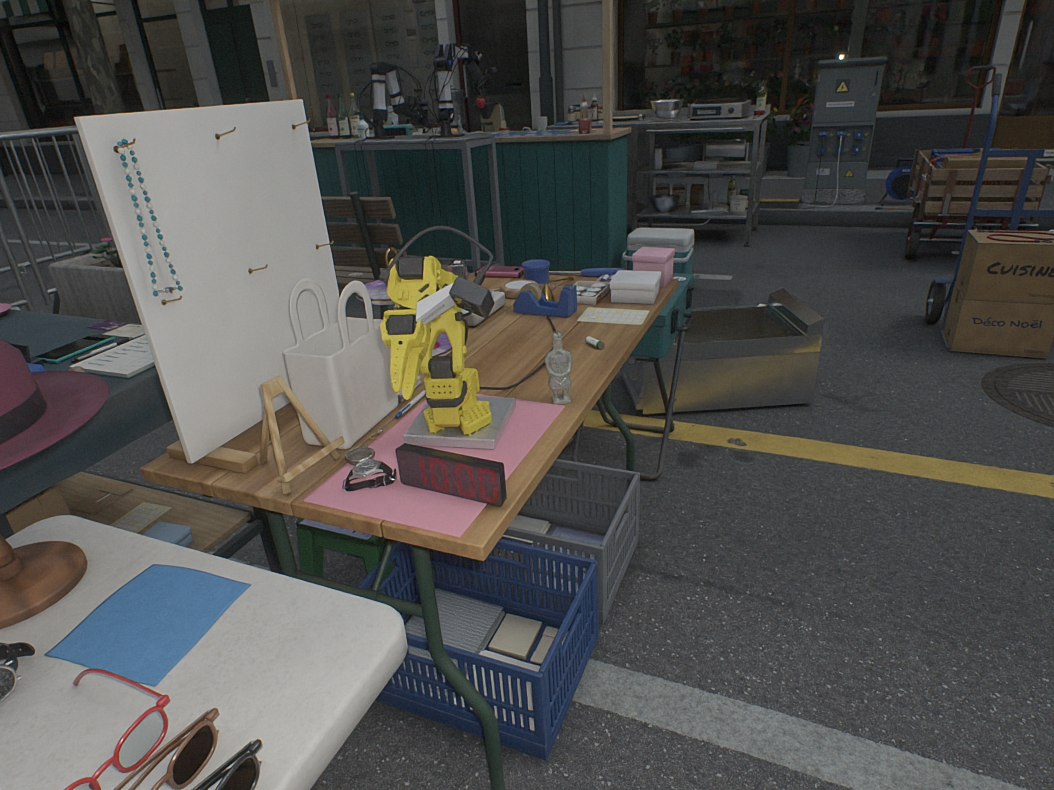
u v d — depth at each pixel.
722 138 7.119
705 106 4.713
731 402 2.595
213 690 0.636
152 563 0.816
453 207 4.280
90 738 0.595
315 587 0.759
